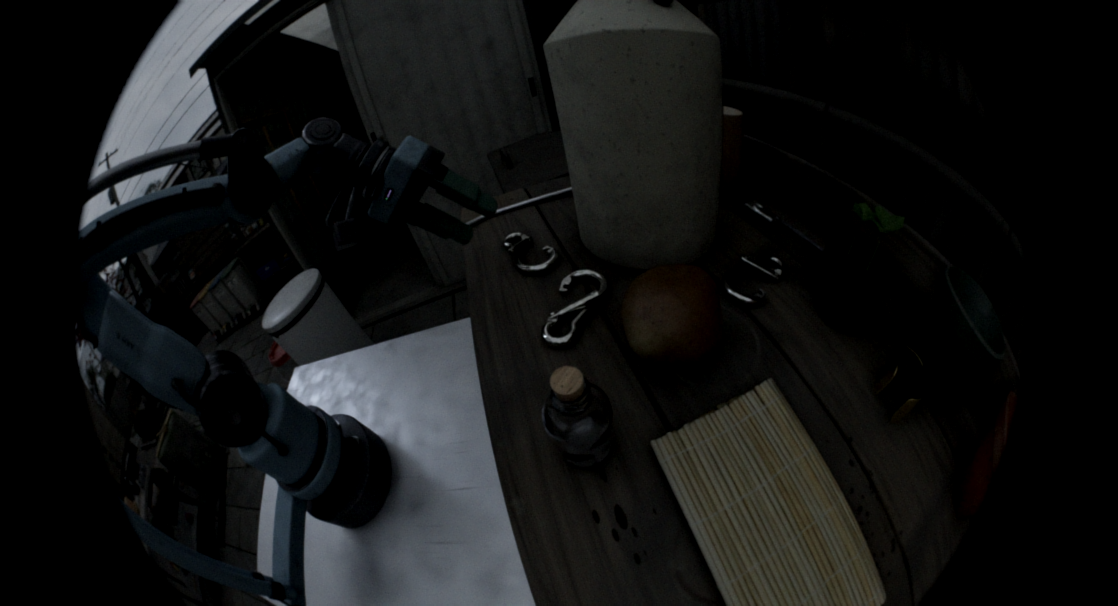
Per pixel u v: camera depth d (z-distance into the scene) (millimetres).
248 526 693
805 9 211
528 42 1052
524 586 194
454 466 303
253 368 1688
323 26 941
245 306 2246
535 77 1188
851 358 183
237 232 1923
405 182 263
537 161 741
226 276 1925
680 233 285
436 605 176
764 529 117
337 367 454
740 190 433
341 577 187
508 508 179
